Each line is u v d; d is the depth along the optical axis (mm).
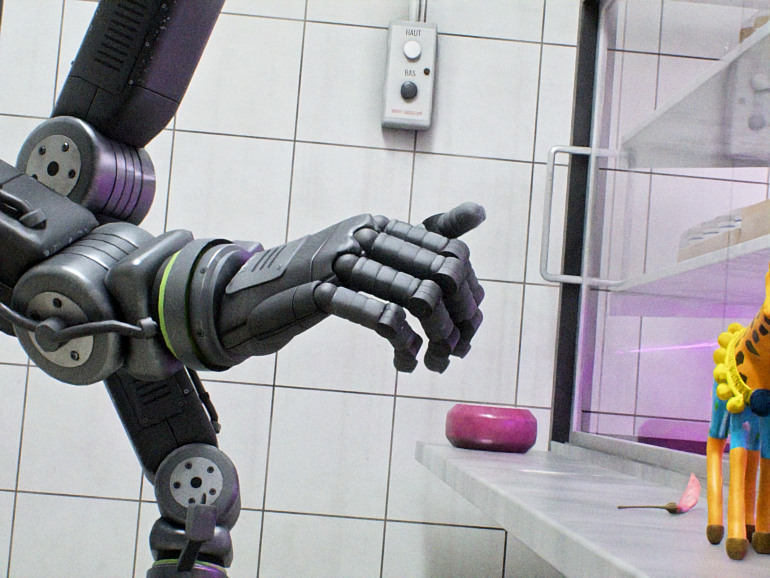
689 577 676
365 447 2257
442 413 2268
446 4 2313
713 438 883
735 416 808
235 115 2282
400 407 2265
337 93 2294
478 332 2279
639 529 916
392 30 2259
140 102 1154
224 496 1072
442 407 2268
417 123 2251
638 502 1171
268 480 2246
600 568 764
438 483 2260
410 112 2251
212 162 2275
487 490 1260
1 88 2265
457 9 2313
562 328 2152
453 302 628
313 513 2246
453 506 2258
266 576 2235
